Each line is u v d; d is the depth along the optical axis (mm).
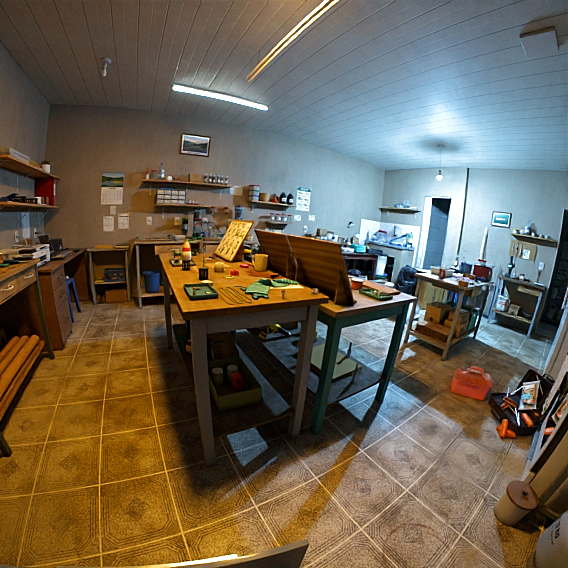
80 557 475
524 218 3060
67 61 1362
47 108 1965
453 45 1155
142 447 1060
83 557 480
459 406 1542
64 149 2298
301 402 1233
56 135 2184
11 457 718
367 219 5393
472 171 3723
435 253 5691
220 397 1140
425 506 834
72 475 777
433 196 4452
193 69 1870
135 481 860
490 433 1234
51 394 1217
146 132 2804
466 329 2578
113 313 2653
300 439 1286
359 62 1648
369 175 5112
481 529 663
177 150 3105
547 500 614
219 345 1677
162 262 1543
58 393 1248
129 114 2603
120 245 2887
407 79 1745
